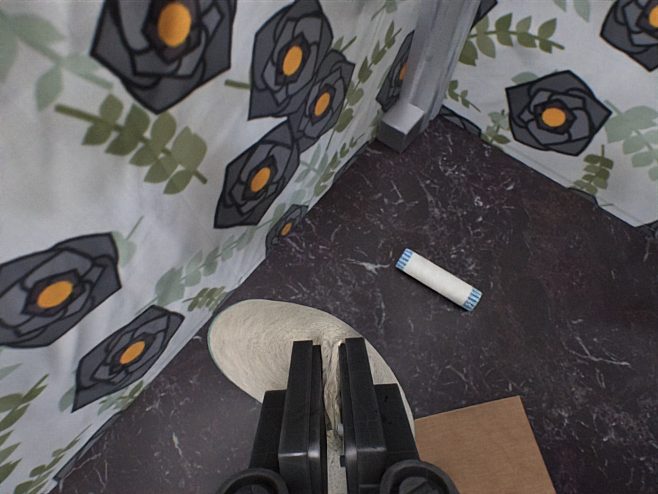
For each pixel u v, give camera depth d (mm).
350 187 444
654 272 402
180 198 237
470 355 372
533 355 371
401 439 78
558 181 443
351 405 79
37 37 127
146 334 304
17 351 204
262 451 77
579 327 381
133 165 192
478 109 441
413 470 66
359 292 397
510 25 351
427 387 361
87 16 136
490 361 369
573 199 436
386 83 395
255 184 302
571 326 382
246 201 306
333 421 92
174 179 223
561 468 335
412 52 392
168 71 176
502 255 411
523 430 345
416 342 377
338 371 103
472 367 367
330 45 270
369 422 72
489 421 348
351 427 73
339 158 415
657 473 333
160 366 362
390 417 84
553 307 389
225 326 204
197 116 208
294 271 406
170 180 220
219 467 337
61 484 333
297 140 314
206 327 384
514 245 415
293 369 90
